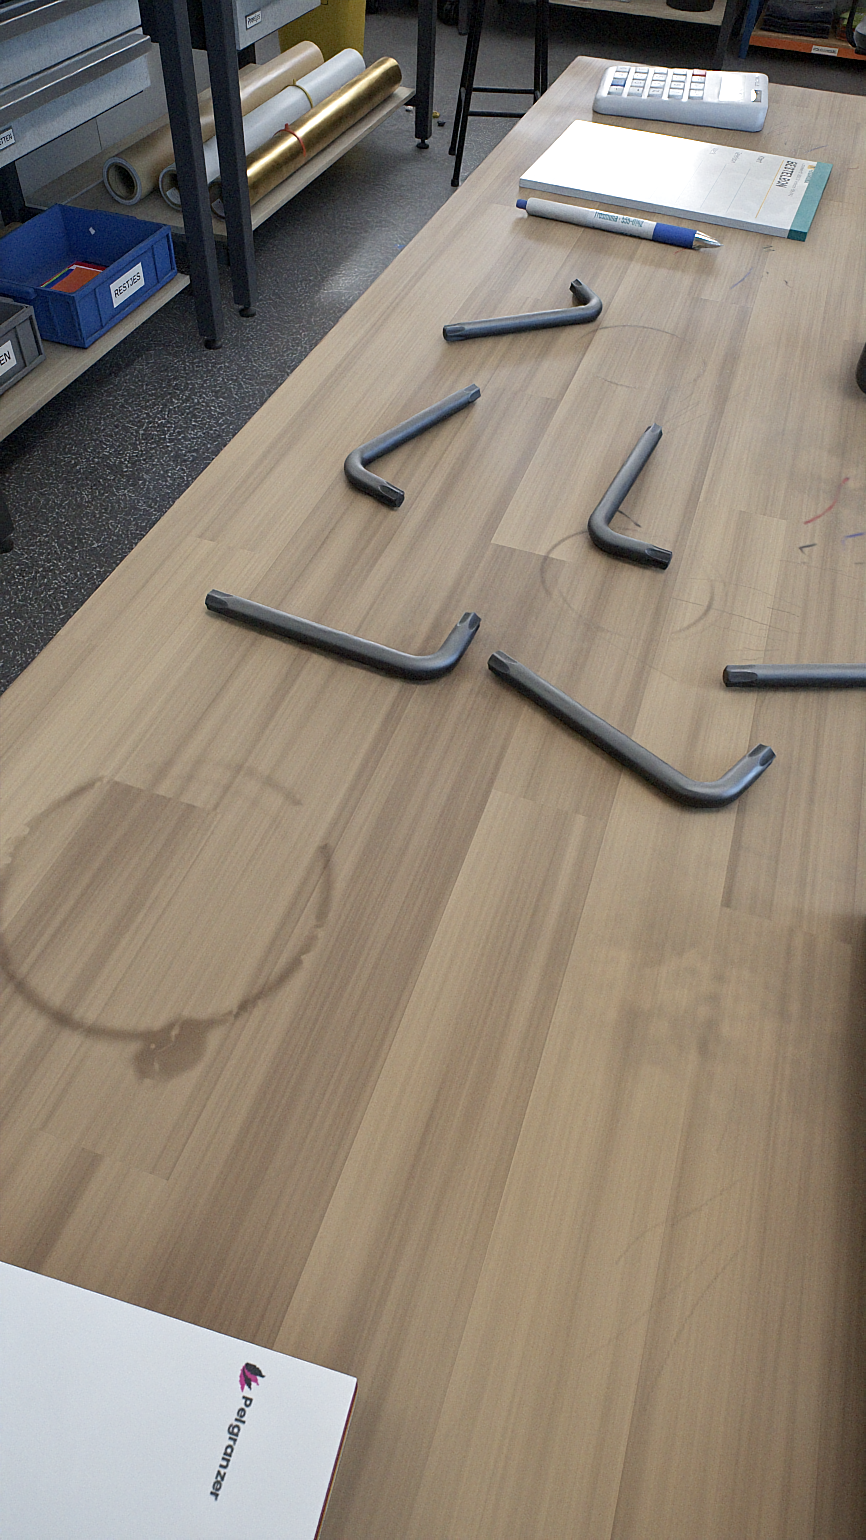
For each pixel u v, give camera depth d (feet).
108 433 7.234
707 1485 0.716
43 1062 0.902
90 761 1.139
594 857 1.079
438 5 15.787
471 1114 0.887
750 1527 0.701
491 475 1.558
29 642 5.749
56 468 6.915
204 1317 0.773
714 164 2.473
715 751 1.190
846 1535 0.700
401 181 10.740
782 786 1.158
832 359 1.860
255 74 9.884
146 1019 0.934
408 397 1.705
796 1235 0.831
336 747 1.169
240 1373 0.694
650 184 2.364
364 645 1.242
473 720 1.207
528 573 1.400
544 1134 0.878
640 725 1.213
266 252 9.401
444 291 1.982
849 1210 0.846
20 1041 0.915
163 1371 0.693
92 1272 0.790
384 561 1.404
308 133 9.122
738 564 1.434
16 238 7.180
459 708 1.219
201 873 1.044
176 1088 0.891
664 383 1.774
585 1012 0.957
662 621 1.343
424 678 1.235
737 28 15.216
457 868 1.062
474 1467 0.717
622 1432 0.735
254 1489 0.652
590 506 1.514
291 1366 0.698
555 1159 0.864
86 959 0.973
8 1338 0.702
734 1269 0.811
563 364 1.804
